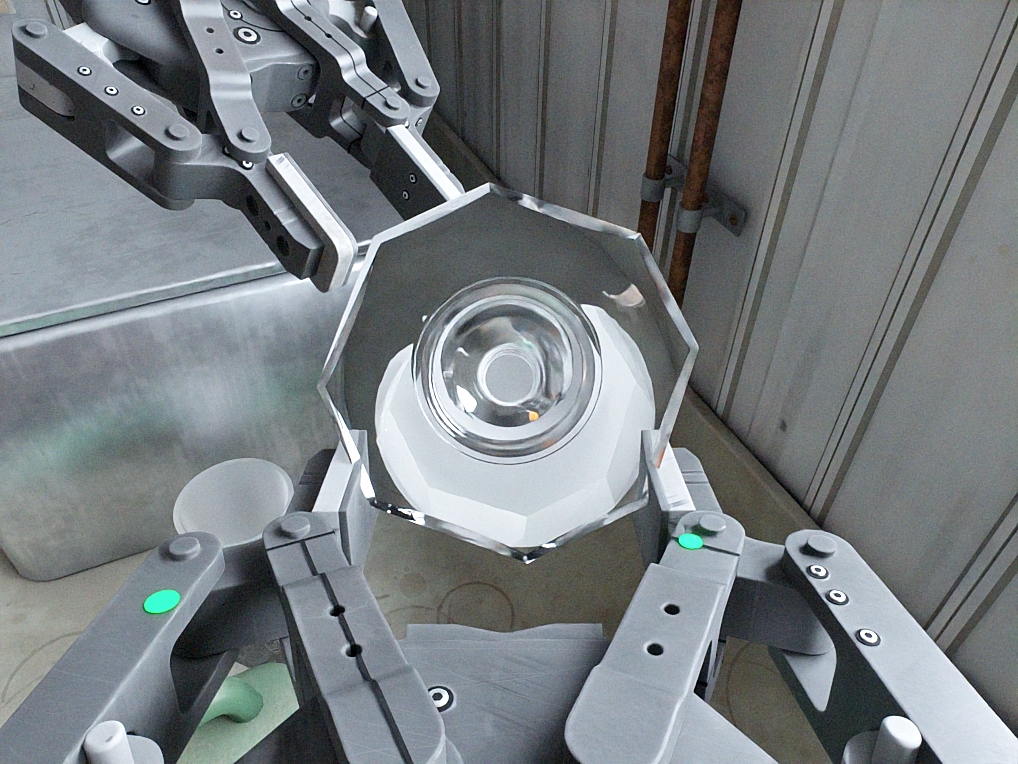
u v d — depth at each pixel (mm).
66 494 582
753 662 587
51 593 623
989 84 375
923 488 488
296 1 253
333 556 135
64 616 608
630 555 658
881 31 424
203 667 138
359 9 288
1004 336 409
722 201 577
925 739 101
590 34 704
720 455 653
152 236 563
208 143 220
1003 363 413
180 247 553
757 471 618
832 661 139
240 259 542
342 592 120
